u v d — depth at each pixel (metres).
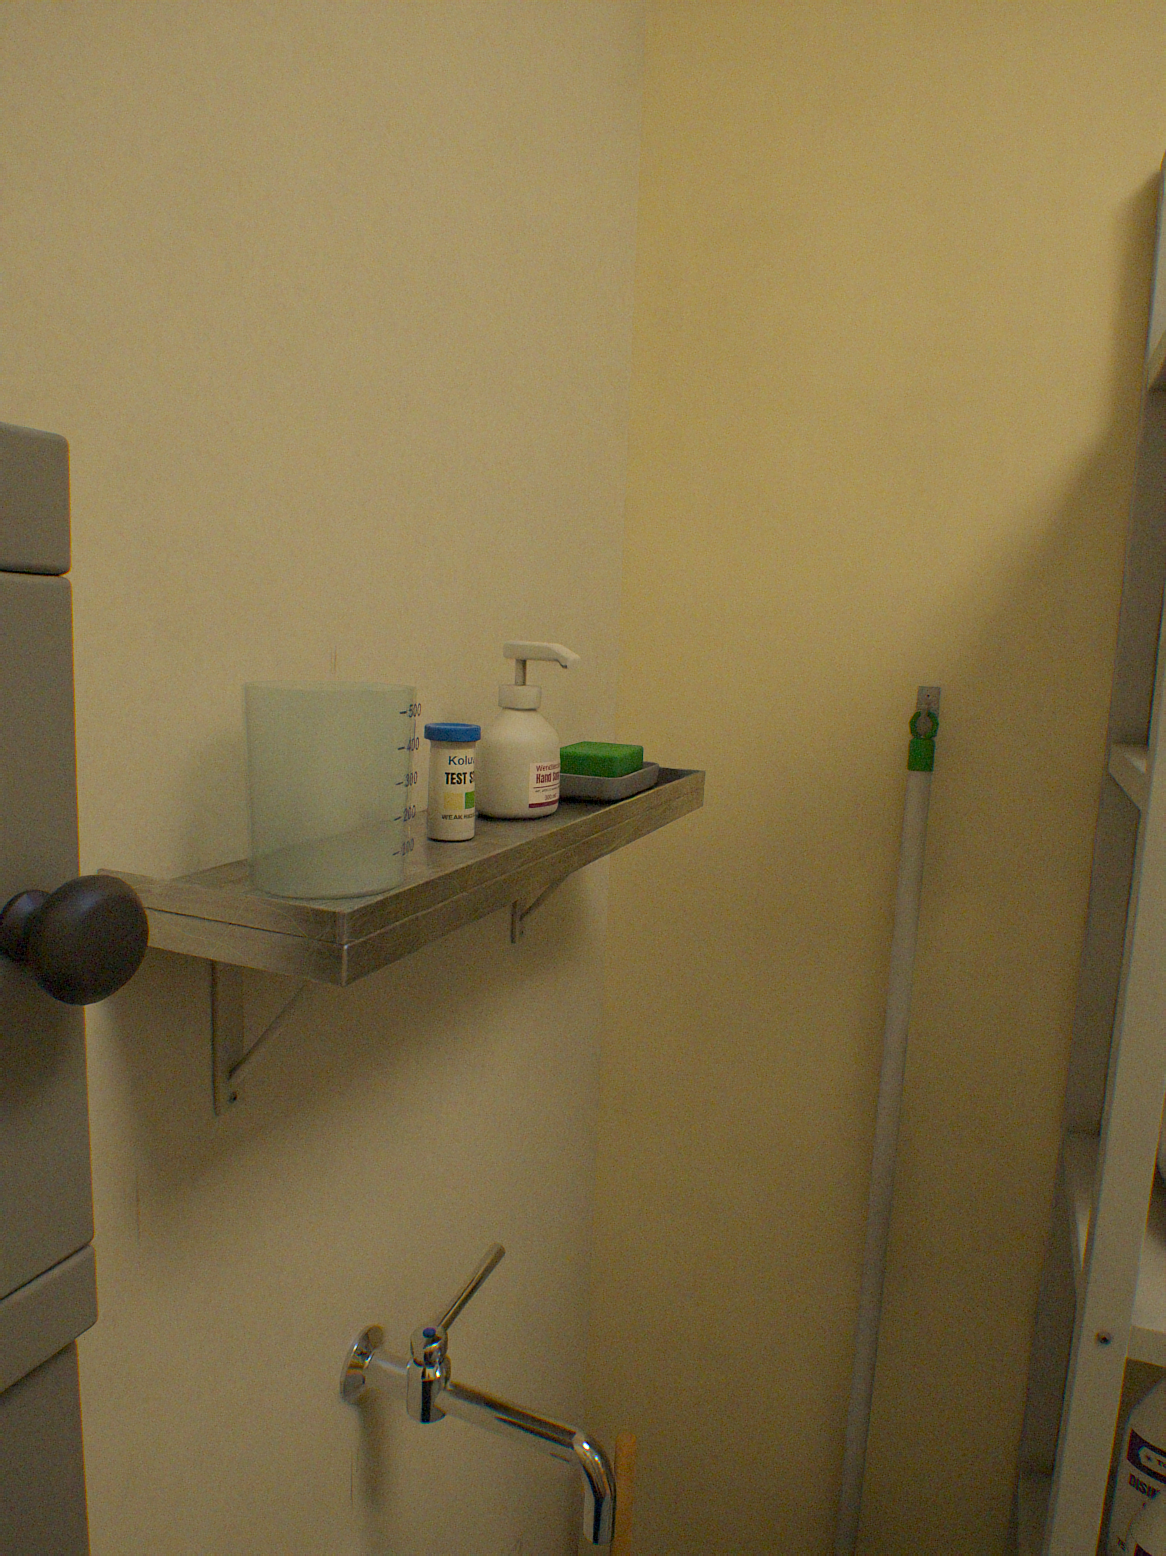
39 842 0.276
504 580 0.876
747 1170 1.155
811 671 1.065
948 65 0.948
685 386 1.082
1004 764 1.002
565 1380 1.201
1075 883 0.988
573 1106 1.143
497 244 0.811
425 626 0.765
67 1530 0.313
